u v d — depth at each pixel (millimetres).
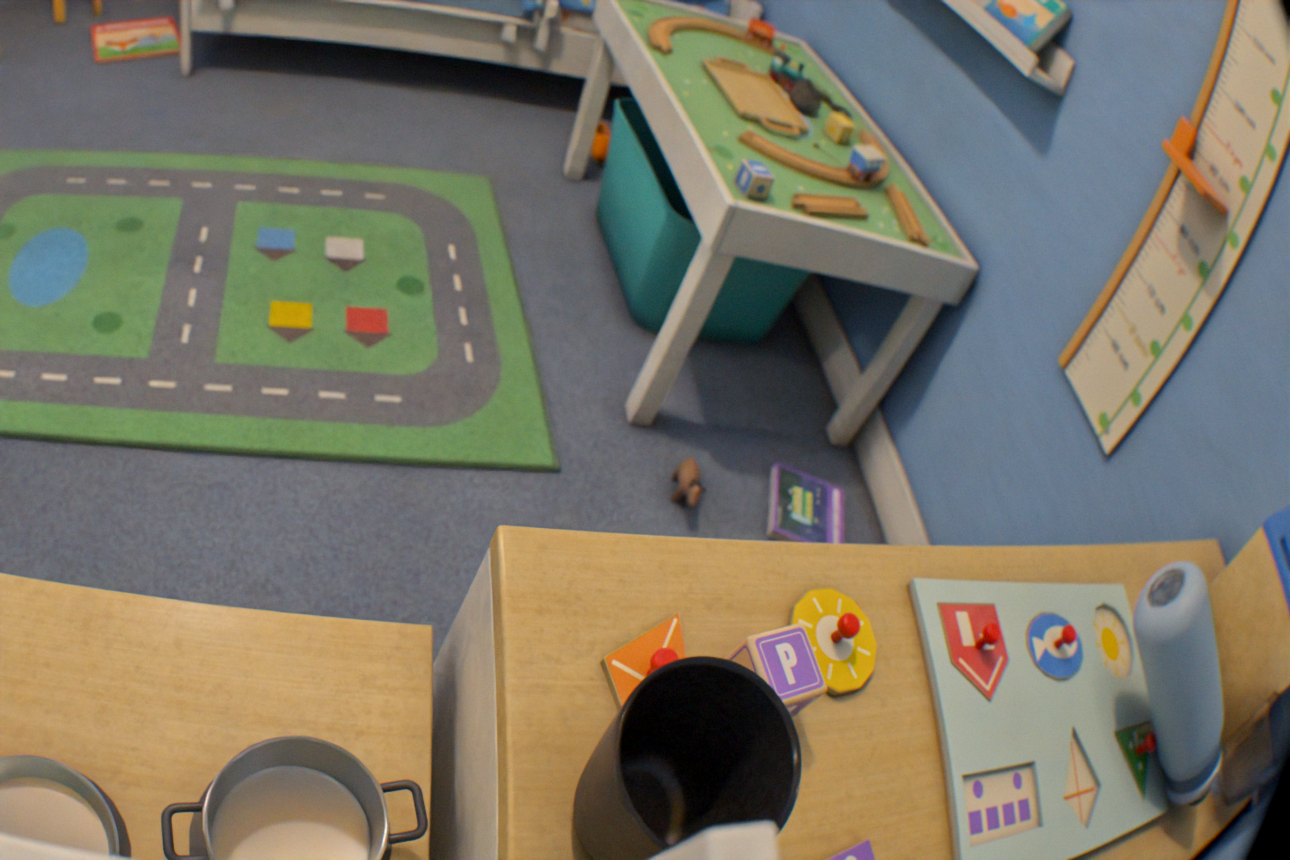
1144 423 593
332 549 1134
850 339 1367
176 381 1314
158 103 1915
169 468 1208
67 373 1312
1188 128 457
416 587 1100
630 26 1355
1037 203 821
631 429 1311
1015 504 854
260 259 1527
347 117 1913
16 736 433
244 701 461
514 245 1619
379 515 1175
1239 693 262
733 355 1452
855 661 370
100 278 1468
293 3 1846
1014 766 312
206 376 1325
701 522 1190
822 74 1402
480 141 1885
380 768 437
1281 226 310
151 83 1985
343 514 1173
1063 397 767
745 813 275
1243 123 351
